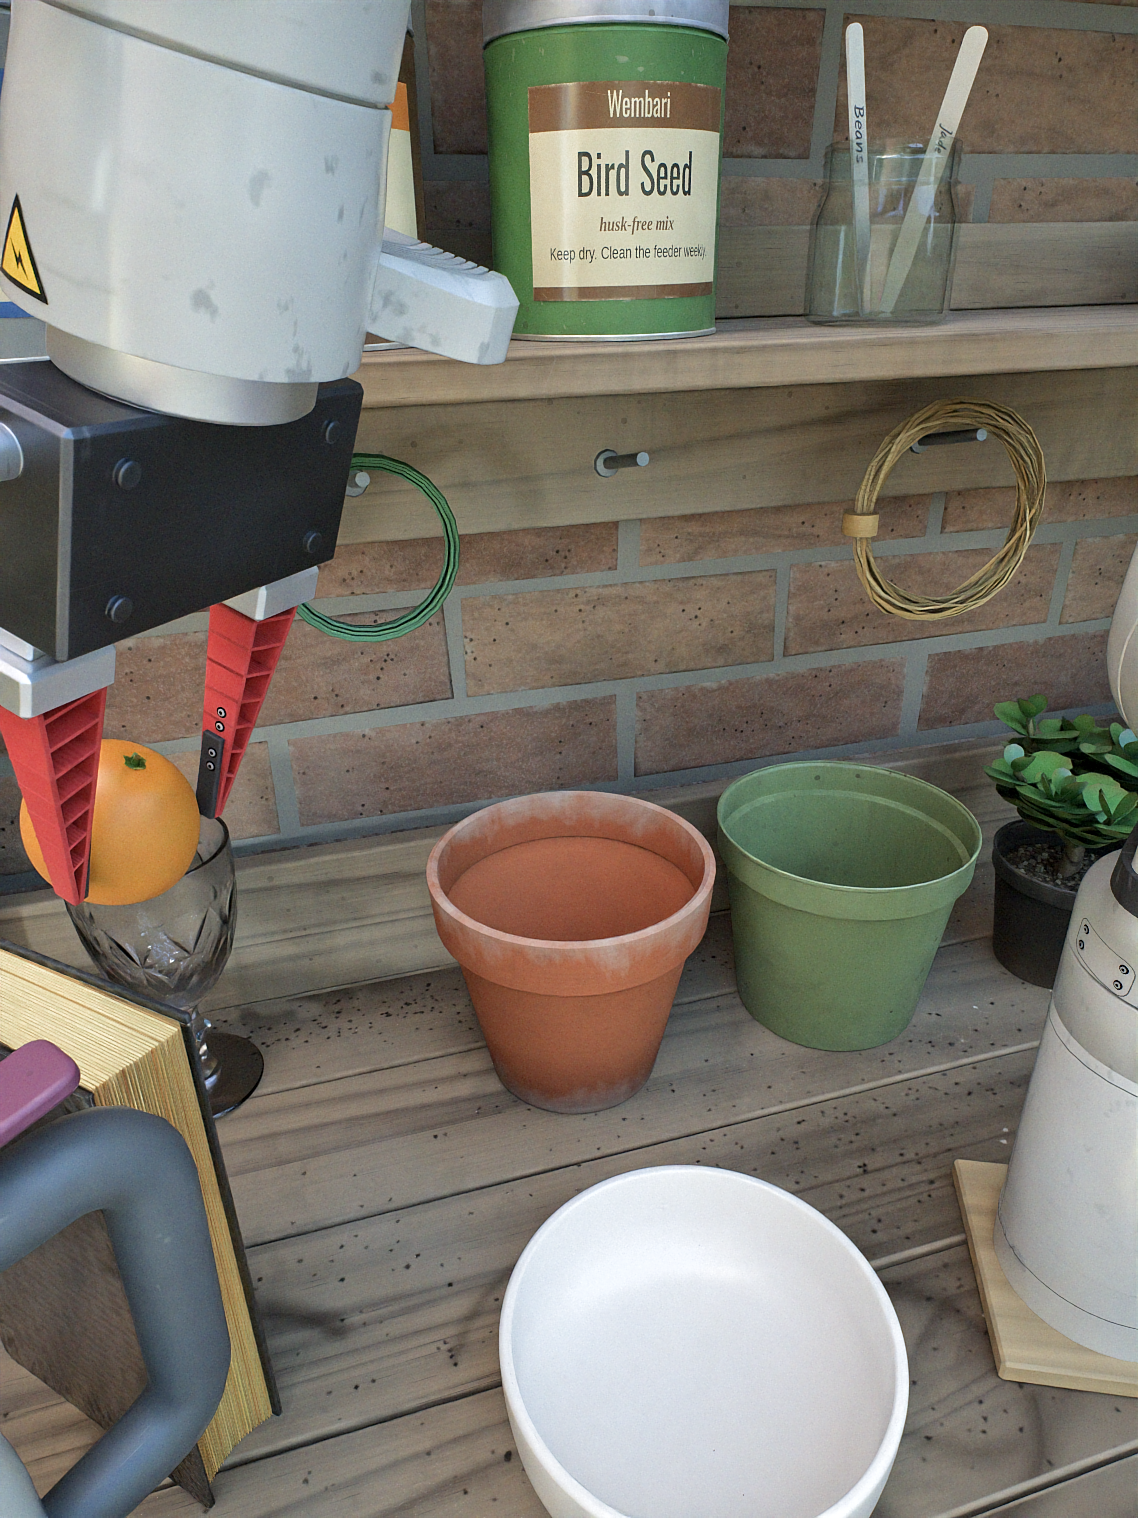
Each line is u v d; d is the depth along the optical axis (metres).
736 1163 0.529
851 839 0.669
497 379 0.389
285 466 0.252
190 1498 0.391
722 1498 0.379
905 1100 0.567
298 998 0.653
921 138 0.575
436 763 0.655
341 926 0.643
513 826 0.605
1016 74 0.575
